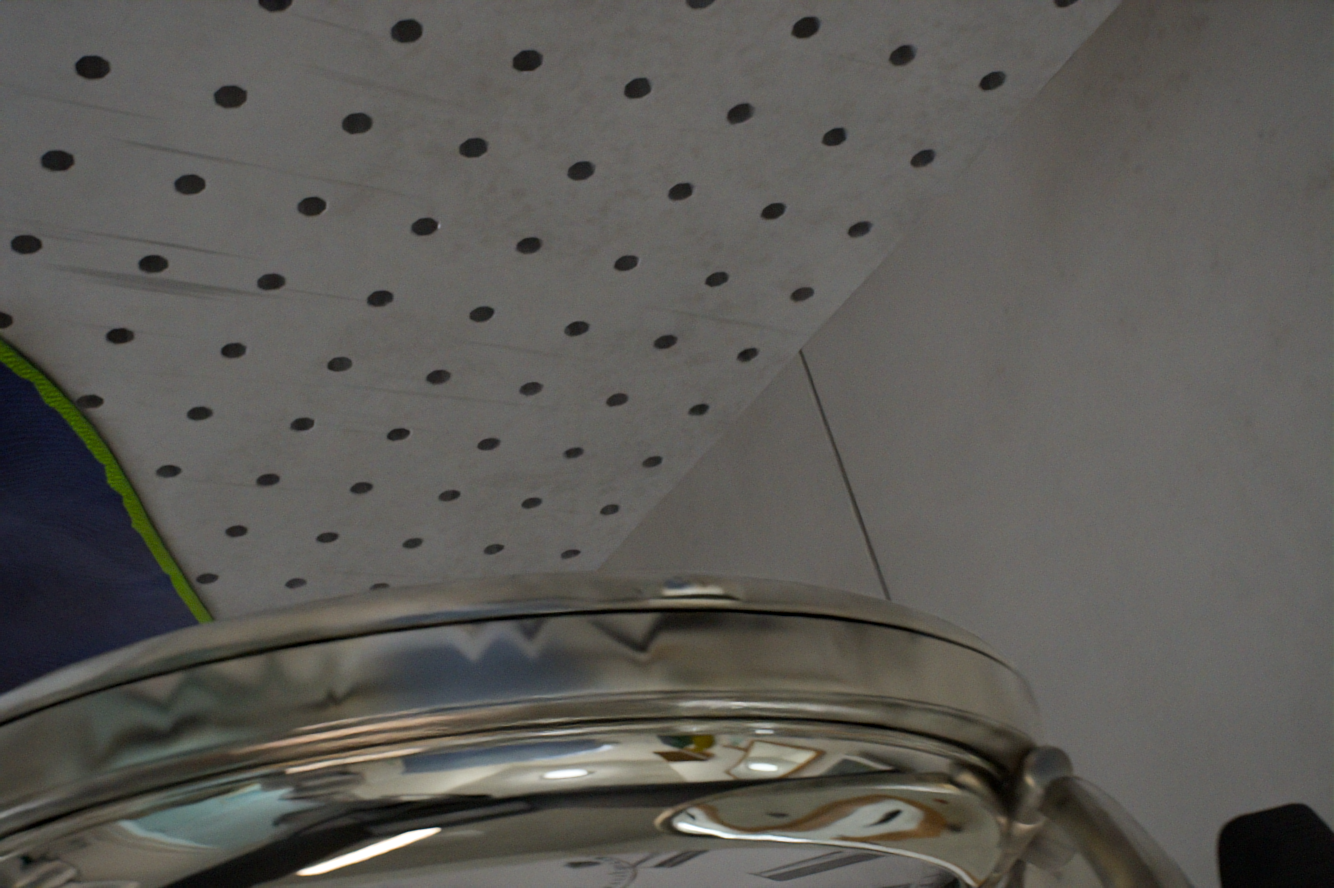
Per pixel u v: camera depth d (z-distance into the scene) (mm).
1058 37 353
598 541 491
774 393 1013
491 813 52
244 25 299
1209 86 752
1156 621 747
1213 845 709
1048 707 797
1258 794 692
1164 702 739
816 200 380
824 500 961
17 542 417
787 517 989
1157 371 761
